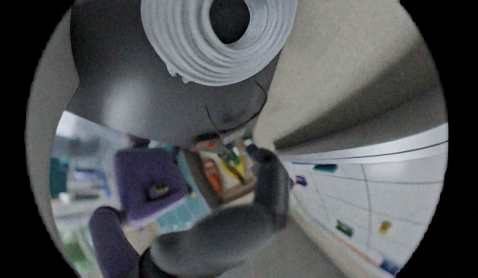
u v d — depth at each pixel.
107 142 0.589
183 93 0.142
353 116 0.084
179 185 0.471
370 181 0.057
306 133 0.230
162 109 0.141
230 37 0.089
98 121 0.052
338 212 0.144
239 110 0.323
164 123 0.174
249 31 0.074
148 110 0.120
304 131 0.235
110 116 0.068
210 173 1.653
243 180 1.491
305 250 0.436
